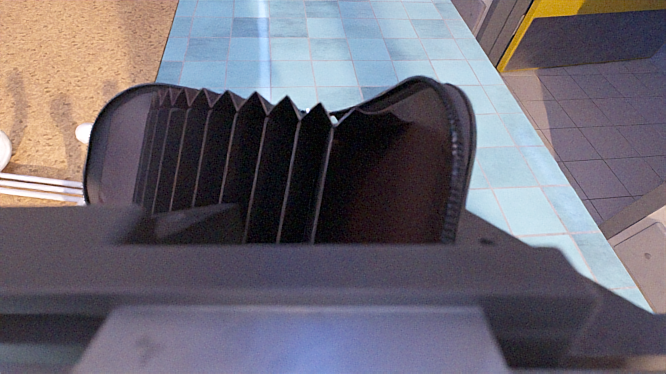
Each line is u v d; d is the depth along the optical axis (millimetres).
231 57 417
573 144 1533
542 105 1684
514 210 309
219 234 80
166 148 115
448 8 529
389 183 110
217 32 447
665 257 918
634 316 59
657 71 1935
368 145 137
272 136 105
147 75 382
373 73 417
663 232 919
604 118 1656
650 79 1883
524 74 1832
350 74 413
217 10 480
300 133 101
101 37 419
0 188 269
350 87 398
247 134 108
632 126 1634
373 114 98
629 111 1702
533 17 1570
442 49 459
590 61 1904
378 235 111
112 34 424
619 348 54
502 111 390
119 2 470
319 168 134
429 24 496
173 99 116
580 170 1441
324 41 451
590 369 55
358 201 137
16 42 402
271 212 117
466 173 76
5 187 285
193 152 112
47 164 302
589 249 290
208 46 428
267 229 116
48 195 269
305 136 112
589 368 55
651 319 58
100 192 171
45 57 389
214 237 77
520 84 1776
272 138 105
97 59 393
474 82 420
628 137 1586
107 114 169
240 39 441
